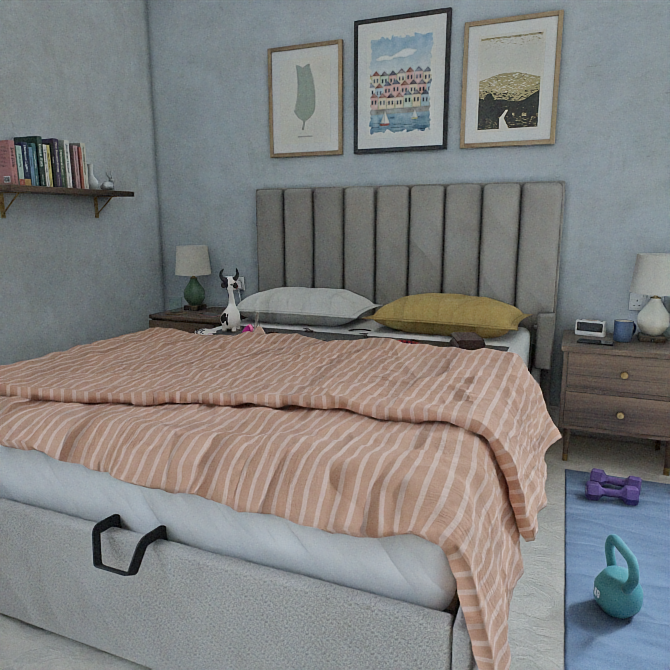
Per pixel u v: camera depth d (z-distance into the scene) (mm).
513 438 1413
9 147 2606
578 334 2814
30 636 1573
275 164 3422
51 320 3084
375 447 1267
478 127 2928
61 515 1455
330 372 1750
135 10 3481
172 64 3567
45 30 2919
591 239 2837
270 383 1659
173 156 3688
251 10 3302
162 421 1427
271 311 2922
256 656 1257
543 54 2754
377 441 1304
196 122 3577
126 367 1842
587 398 2581
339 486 1144
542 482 1633
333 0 3110
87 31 3162
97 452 1363
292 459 1204
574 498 2326
